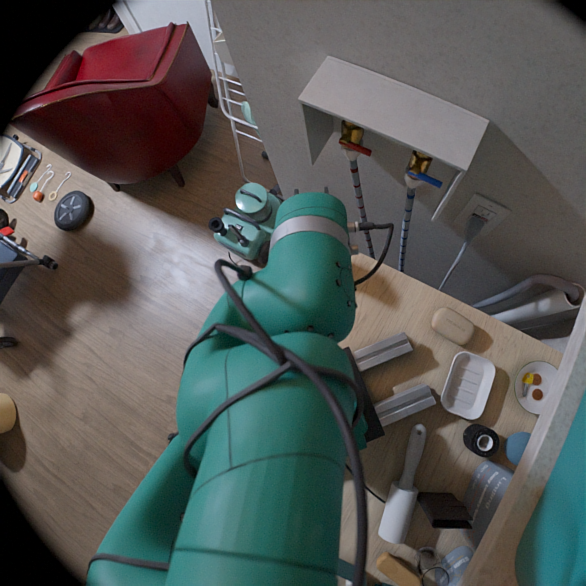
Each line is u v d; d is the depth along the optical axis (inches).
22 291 66.03
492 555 9.30
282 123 24.20
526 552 8.47
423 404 24.12
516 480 10.04
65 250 67.27
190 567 4.59
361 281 13.15
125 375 62.51
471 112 15.32
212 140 70.55
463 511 21.06
